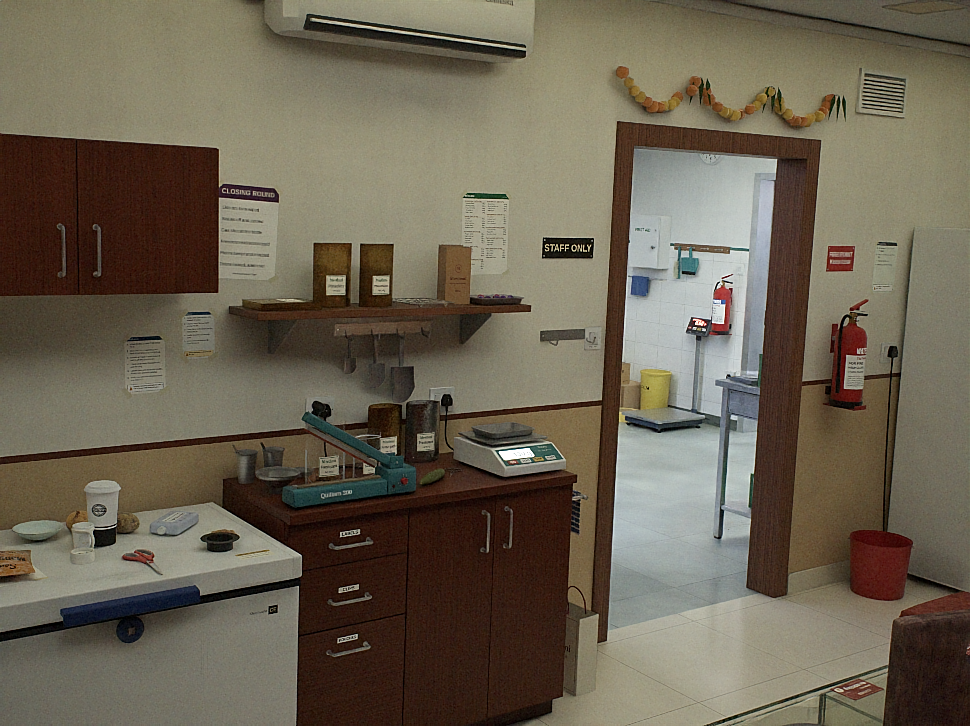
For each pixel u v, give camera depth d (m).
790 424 5.354
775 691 4.404
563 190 4.386
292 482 3.699
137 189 3.158
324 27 3.490
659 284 10.206
